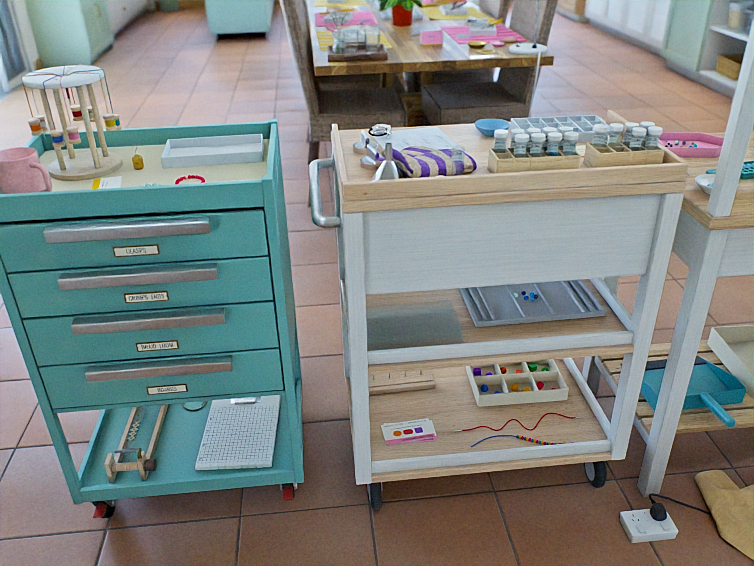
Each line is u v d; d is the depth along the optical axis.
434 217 1.336
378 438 1.768
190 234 1.317
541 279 1.435
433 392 1.924
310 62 3.329
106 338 1.413
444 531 1.682
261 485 1.674
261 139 1.541
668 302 2.576
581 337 1.522
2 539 1.688
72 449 1.953
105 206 1.273
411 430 1.787
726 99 4.932
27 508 1.768
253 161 1.482
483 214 1.344
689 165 1.593
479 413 1.844
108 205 1.273
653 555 1.612
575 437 1.758
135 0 8.182
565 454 1.701
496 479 1.826
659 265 1.432
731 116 1.266
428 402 1.887
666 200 1.356
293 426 1.587
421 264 1.385
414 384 1.931
